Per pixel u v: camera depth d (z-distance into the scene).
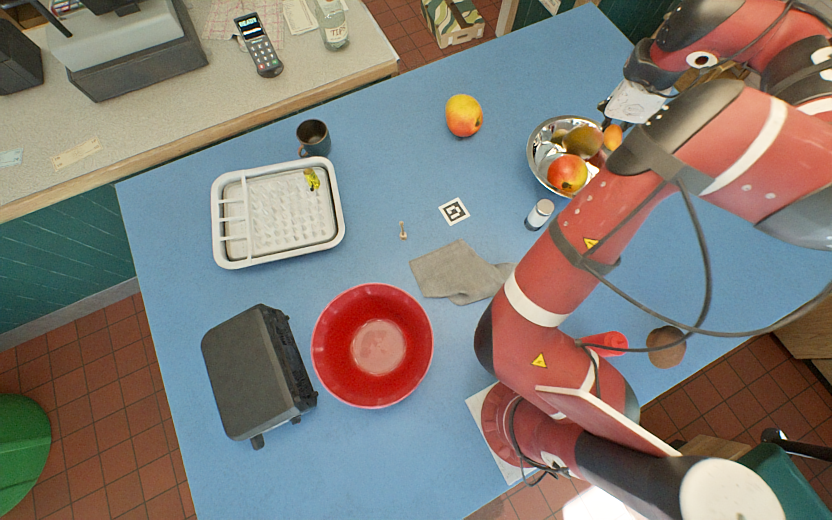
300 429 0.853
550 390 0.439
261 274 0.985
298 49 1.284
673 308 0.960
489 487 0.814
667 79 0.651
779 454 1.241
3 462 1.433
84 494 1.571
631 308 0.959
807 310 0.338
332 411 0.867
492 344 0.553
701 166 0.322
